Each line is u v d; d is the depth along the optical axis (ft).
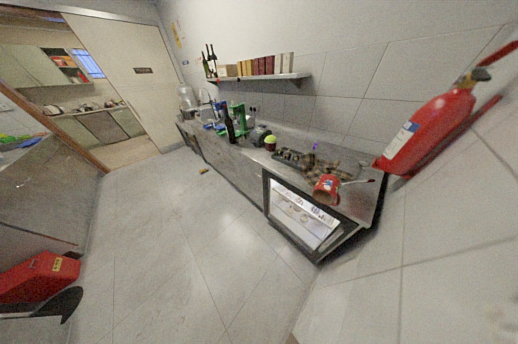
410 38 1.731
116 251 3.987
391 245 1.201
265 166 2.606
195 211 5.022
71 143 6.127
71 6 4.788
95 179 6.311
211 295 3.061
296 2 2.395
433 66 1.711
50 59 8.229
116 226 4.687
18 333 2.076
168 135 8.827
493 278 0.509
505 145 0.750
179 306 2.943
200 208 5.124
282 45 2.946
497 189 0.665
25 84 7.894
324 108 2.964
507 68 1.084
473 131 1.044
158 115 7.949
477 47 1.456
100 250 4.038
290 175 2.329
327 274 2.496
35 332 2.220
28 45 7.484
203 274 3.397
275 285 3.141
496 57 0.894
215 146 4.776
